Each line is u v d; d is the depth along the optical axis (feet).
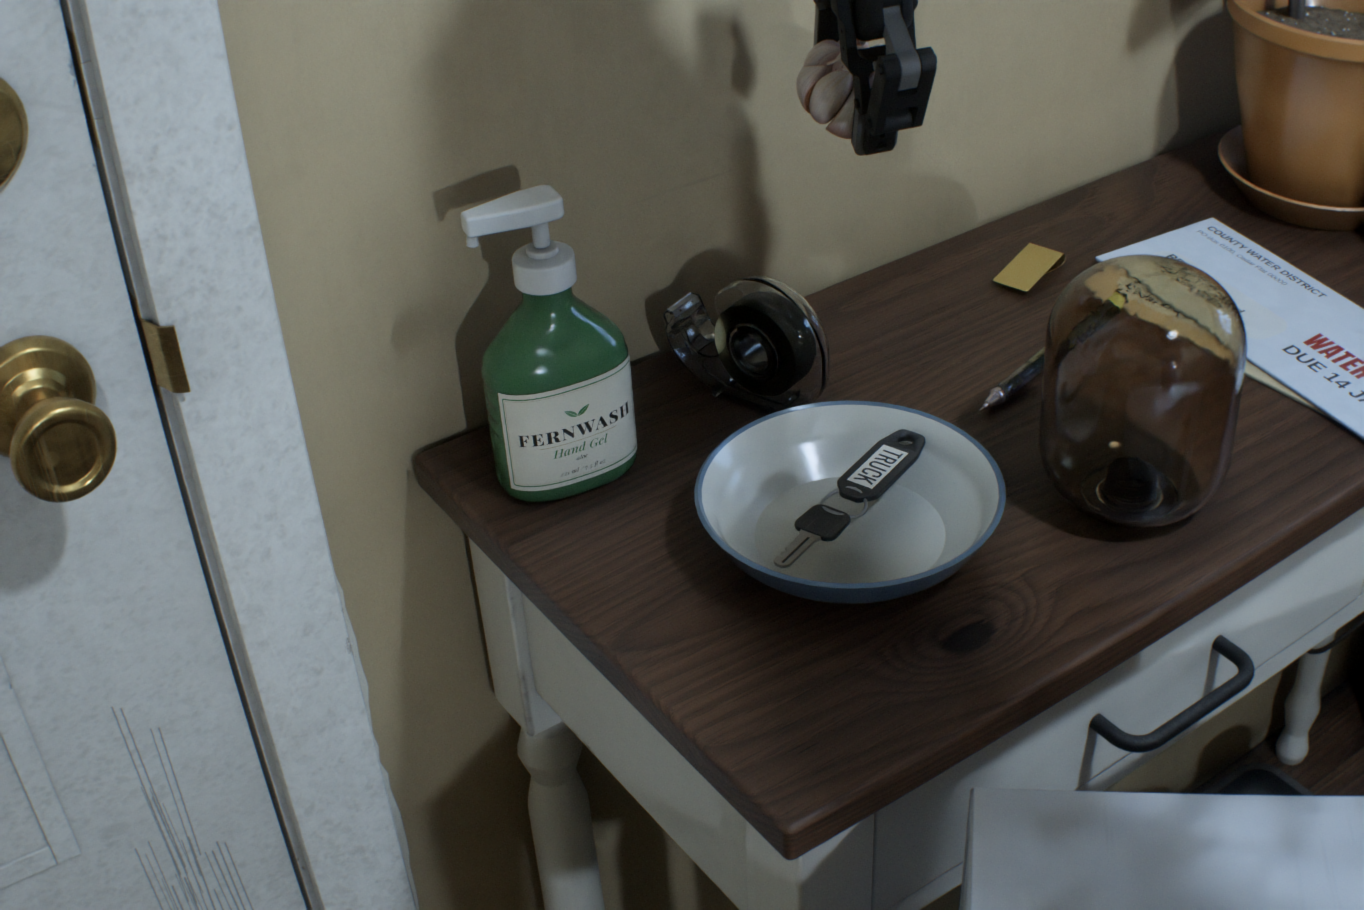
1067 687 2.510
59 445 2.417
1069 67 3.601
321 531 2.964
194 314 2.627
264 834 3.287
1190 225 3.549
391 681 3.295
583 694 3.034
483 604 3.244
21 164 2.386
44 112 2.370
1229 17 3.848
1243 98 3.546
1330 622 3.209
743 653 2.559
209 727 3.083
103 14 2.312
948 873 2.759
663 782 2.861
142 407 2.699
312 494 2.916
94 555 2.771
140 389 2.682
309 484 2.902
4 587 2.693
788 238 3.357
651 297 3.224
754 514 2.797
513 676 3.255
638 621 2.633
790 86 3.176
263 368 2.742
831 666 2.523
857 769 2.346
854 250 3.480
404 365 2.967
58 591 2.760
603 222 3.074
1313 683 5.513
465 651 3.373
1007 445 2.958
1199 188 3.733
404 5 2.637
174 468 2.848
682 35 2.978
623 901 4.067
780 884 2.532
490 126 2.839
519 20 2.772
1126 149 3.844
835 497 2.832
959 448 2.800
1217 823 2.265
